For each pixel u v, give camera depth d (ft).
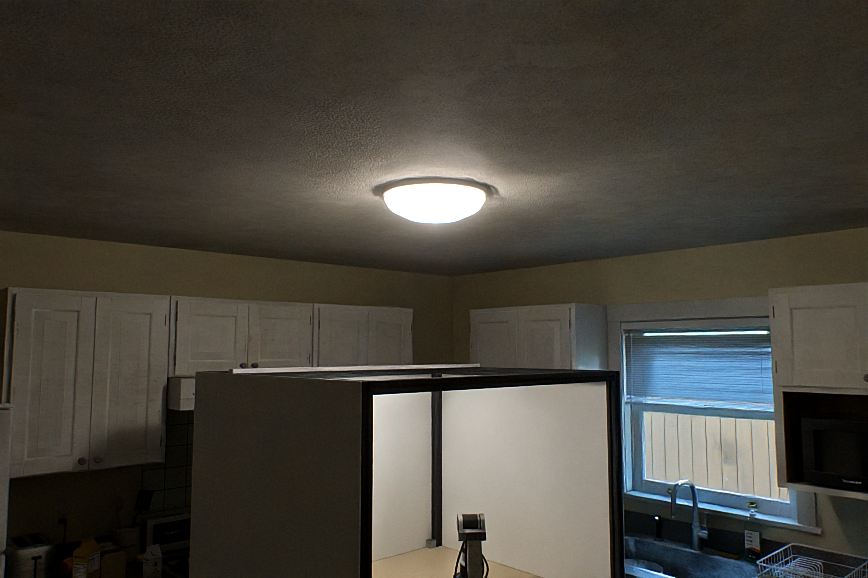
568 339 11.597
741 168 6.218
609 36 3.594
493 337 12.936
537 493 9.664
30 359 8.684
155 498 10.608
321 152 5.709
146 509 10.256
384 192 6.946
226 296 11.670
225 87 4.292
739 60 3.893
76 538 9.833
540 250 11.370
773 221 8.797
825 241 9.600
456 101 4.536
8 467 7.309
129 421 9.454
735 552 9.932
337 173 6.391
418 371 10.950
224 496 7.702
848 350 8.094
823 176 6.507
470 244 10.718
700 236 9.964
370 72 4.060
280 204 7.757
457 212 6.904
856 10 3.319
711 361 10.788
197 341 10.202
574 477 9.211
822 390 8.326
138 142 5.432
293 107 4.647
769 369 10.061
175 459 10.863
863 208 7.986
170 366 9.953
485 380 7.010
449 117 4.849
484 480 10.442
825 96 4.448
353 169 6.249
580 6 3.280
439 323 15.065
